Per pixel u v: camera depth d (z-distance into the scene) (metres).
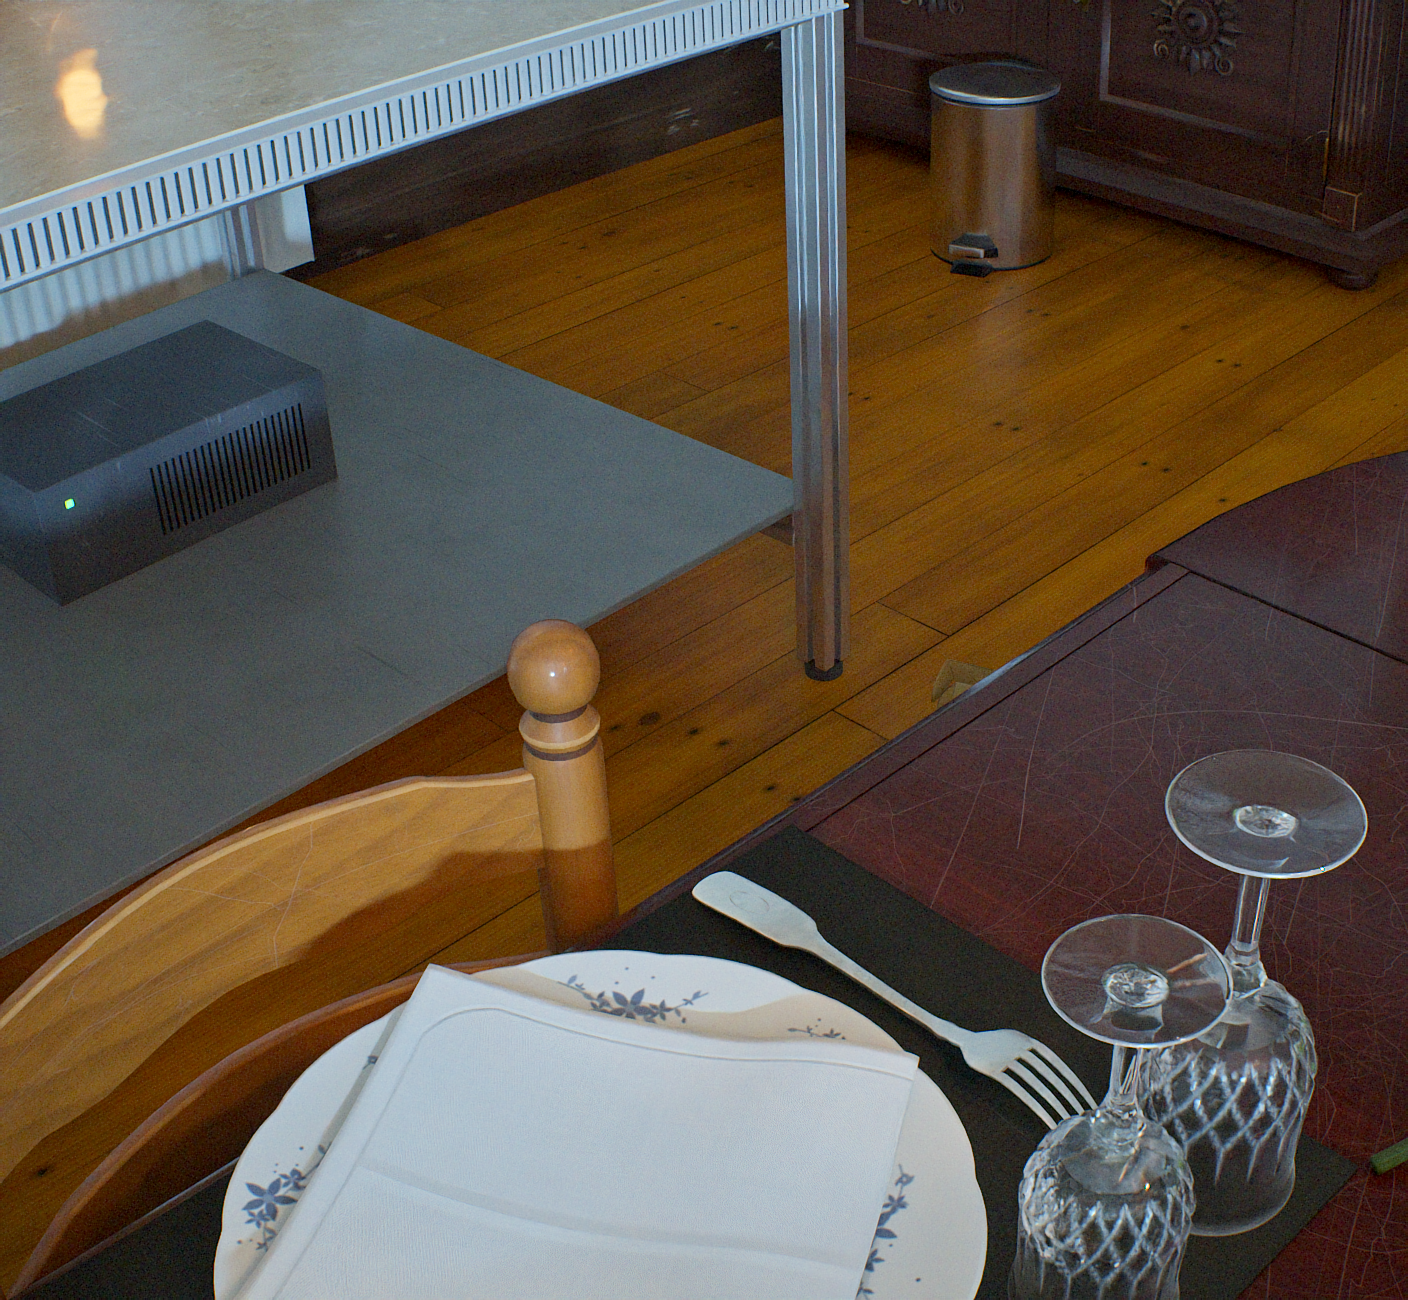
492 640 1.963
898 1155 0.652
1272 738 0.888
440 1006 0.711
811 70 1.879
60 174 1.334
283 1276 0.605
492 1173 0.655
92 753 1.814
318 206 3.469
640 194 3.828
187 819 1.720
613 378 3.061
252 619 2.018
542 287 3.413
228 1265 0.611
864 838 0.838
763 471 2.260
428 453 2.338
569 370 3.095
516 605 2.021
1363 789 0.851
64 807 1.740
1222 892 0.795
